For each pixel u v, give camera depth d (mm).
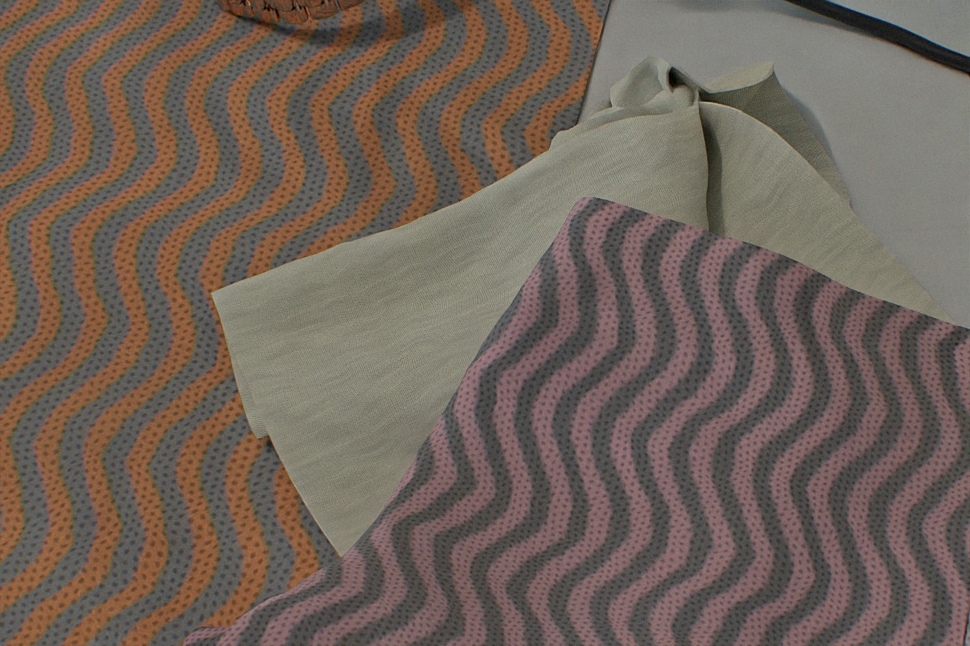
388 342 479
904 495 455
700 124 491
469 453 455
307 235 506
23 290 497
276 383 470
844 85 538
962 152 523
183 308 494
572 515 449
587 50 545
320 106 534
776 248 484
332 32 551
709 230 491
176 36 551
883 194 515
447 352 472
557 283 461
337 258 489
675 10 555
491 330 462
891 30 544
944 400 468
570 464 454
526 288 462
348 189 516
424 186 517
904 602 440
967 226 508
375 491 459
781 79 539
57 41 551
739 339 463
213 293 487
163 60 545
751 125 487
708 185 496
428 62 543
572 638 420
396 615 410
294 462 461
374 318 486
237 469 466
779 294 470
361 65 543
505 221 492
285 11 543
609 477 452
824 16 554
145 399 478
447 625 412
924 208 512
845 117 531
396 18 554
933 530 451
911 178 518
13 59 547
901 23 552
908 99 534
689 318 464
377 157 523
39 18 556
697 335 463
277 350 478
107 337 489
